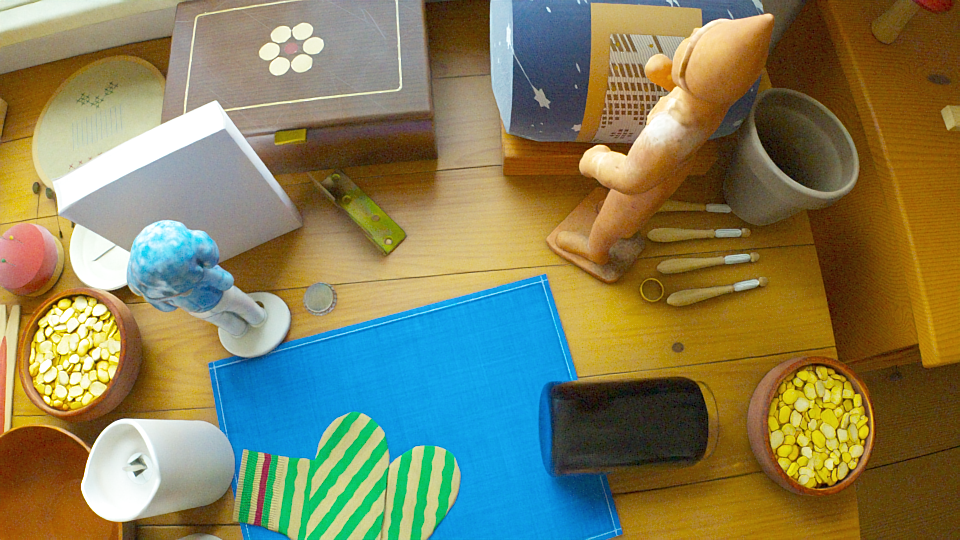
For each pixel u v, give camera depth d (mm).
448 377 509
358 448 492
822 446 451
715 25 261
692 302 520
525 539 476
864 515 1169
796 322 524
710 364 515
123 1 496
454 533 478
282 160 529
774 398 466
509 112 457
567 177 558
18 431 429
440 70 586
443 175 557
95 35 575
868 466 1196
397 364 511
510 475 489
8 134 573
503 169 547
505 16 419
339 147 518
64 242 541
